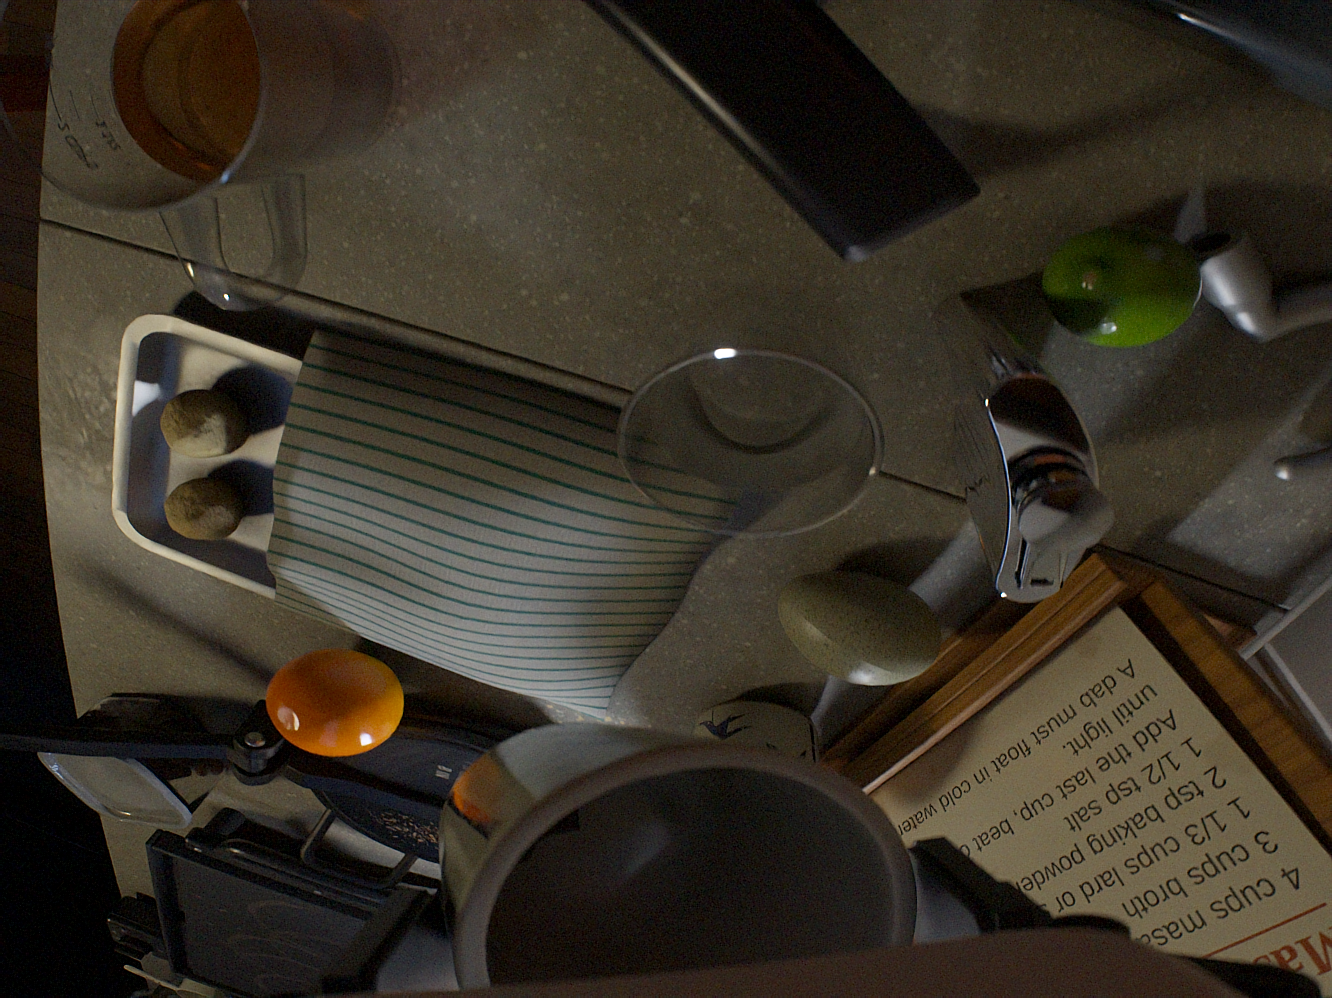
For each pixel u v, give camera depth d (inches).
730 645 17.16
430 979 4.73
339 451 14.12
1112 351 12.34
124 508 17.02
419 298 13.89
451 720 18.89
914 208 7.33
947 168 7.09
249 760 19.42
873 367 13.26
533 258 13.17
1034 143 10.82
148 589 19.61
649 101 11.44
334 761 19.94
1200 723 11.37
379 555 15.29
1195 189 10.70
